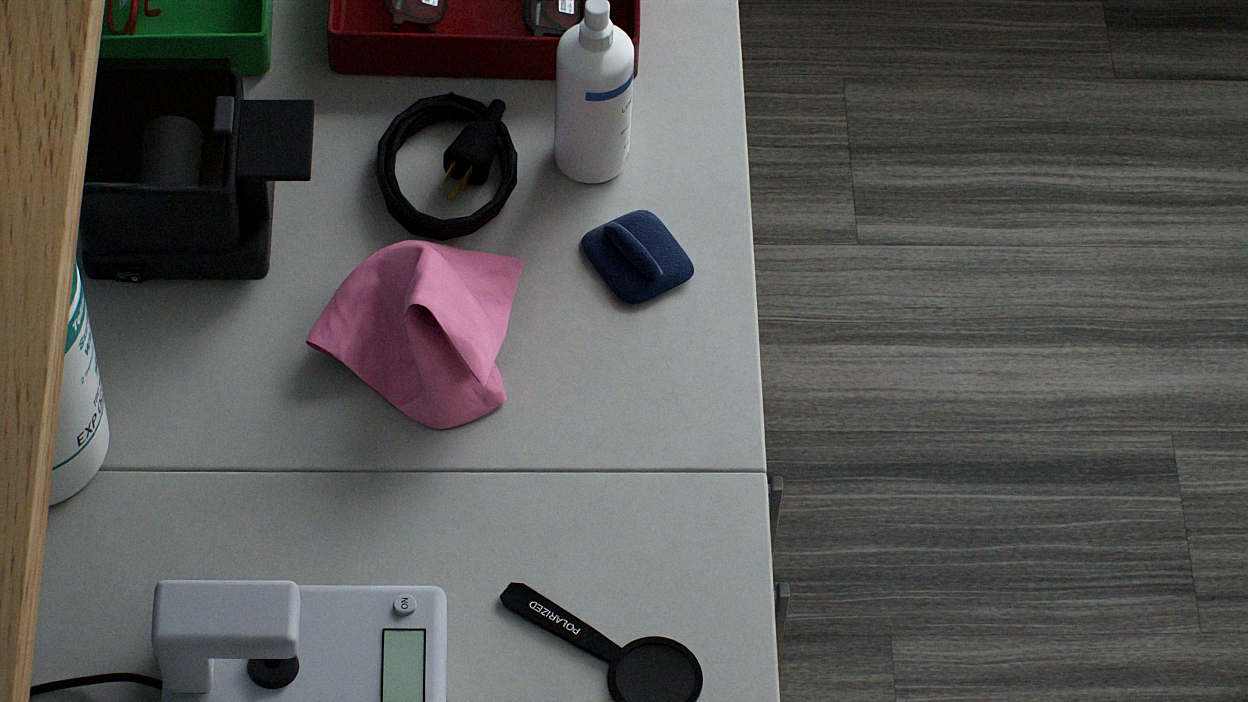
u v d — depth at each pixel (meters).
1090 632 2.880
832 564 2.917
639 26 2.039
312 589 1.767
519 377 1.917
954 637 2.872
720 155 2.031
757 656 1.802
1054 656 2.863
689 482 1.874
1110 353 3.078
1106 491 2.977
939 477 2.981
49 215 1.253
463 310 1.866
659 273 1.951
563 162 2.004
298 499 1.857
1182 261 3.153
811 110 3.259
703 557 1.842
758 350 1.937
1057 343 3.084
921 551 2.929
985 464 2.992
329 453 1.878
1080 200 3.197
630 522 1.855
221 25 2.082
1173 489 2.981
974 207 3.186
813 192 3.191
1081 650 2.868
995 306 3.109
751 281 1.969
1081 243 3.162
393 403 1.899
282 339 1.929
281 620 1.675
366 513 1.853
